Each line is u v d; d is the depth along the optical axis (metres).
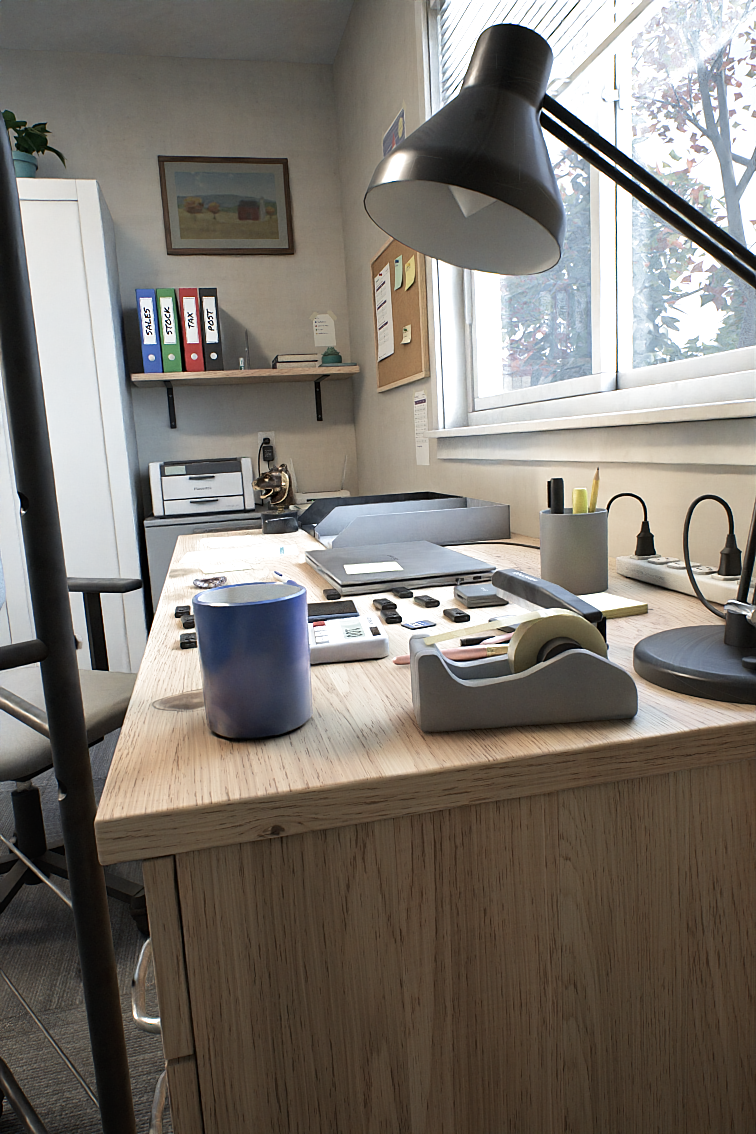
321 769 0.466
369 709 0.567
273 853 0.454
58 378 2.570
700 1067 0.550
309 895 0.463
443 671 0.505
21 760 1.315
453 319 2.023
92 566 2.683
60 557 0.623
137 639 2.747
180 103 2.939
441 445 2.063
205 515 2.788
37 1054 1.237
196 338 2.789
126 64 2.880
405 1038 0.492
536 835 0.491
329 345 3.197
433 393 2.084
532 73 0.478
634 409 1.275
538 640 0.525
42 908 1.642
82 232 2.514
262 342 3.136
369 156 2.599
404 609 0.898
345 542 1.396
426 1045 0.496
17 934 1.556
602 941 0.515
